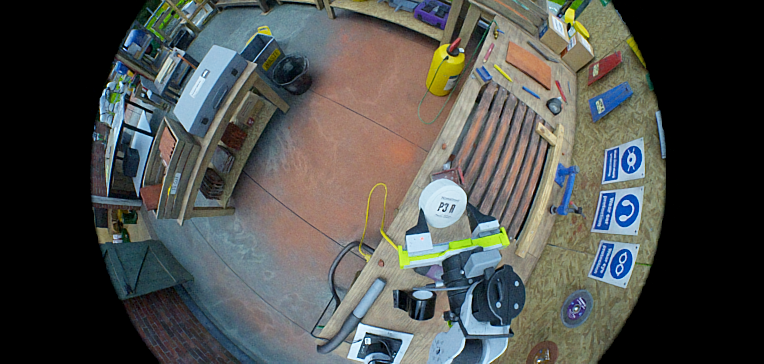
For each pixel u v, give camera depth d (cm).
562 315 28.1
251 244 142.8
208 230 146.6
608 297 17.1
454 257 25.5
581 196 47.6
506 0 60.8
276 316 133.1
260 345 128.4
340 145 149.1
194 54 185.8
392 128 148.9
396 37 160.4
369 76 155.8
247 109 130.4
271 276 138.6
